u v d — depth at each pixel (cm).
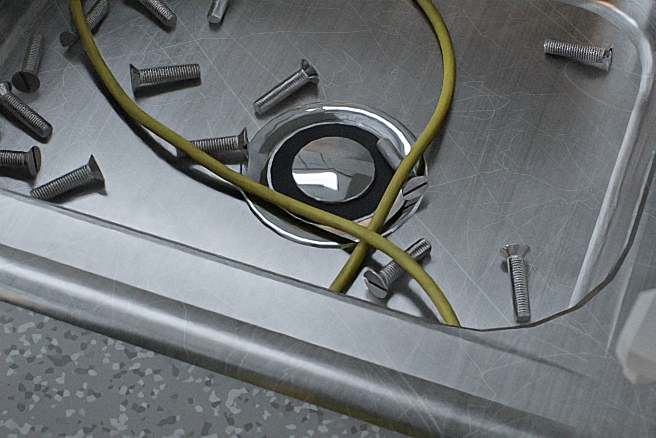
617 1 72.7
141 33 72.6
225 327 41.1
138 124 68.8
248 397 40.1
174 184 66.5
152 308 41.5
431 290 60.7
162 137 66.8
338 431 39.4
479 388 39.9
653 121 53.1
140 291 42.0
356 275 63.2
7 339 41.4
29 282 42.1
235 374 40.4
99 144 68.1
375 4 73.7
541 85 70.1
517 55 71.3
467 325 61.5
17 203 44.2
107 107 69.5
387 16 73.1
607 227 64.1
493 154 67.4
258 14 73.3
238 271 42.5
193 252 42.9
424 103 69.4
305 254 63.9
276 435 39.3
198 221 65.1
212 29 72.7
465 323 61.5
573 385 39.9
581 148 67.5
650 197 44.0
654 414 39.3
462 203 65.6
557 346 40.7
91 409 39.9
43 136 68.1
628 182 58.3
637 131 67.6
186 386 40.3
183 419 39.7
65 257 42.9
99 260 42.8
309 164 66.7
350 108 69.1
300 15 73.3
